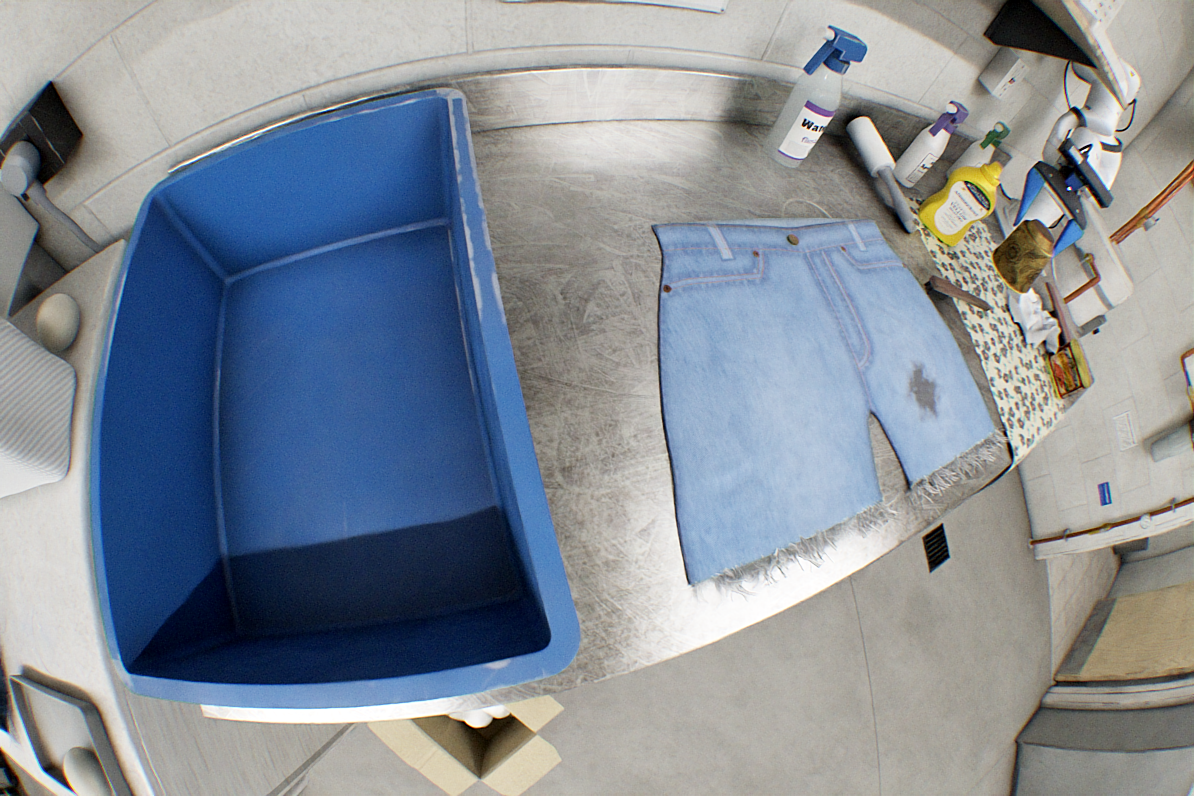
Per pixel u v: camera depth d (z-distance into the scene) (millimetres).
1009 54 378
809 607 1239
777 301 474
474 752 873
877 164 579
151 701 222
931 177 674
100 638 192
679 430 415
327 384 384
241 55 284
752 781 1019
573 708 1069
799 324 469
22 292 257
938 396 476
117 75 192
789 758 1054
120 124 248
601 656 343
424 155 373
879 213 584
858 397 453
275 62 317
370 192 390
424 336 413
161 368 277
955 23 370
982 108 563
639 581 369
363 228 429
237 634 288
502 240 463
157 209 267
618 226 488
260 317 395
